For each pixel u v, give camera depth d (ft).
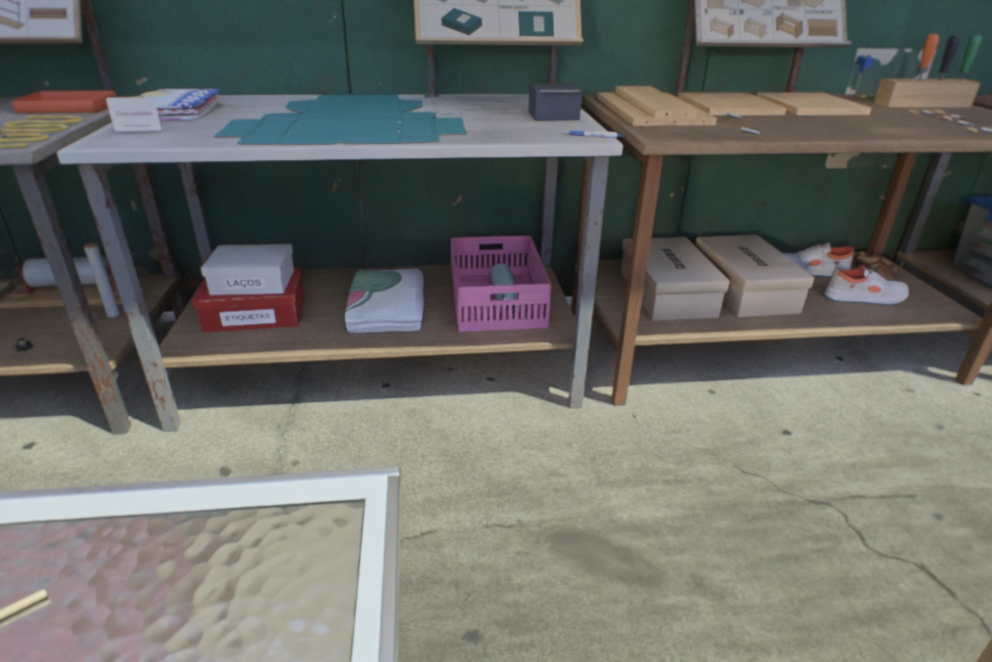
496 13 5.498
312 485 1.611
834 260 6.901
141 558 1.400
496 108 5.686
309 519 1.508
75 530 1.464
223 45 5.896
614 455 5.365
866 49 6.597
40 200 4.409
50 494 1.566
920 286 6.849
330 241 6.996
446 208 6.957
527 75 6.346
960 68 6.148
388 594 1.337
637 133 4.932
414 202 6.881
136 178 6.414
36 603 1.297
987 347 6.131
